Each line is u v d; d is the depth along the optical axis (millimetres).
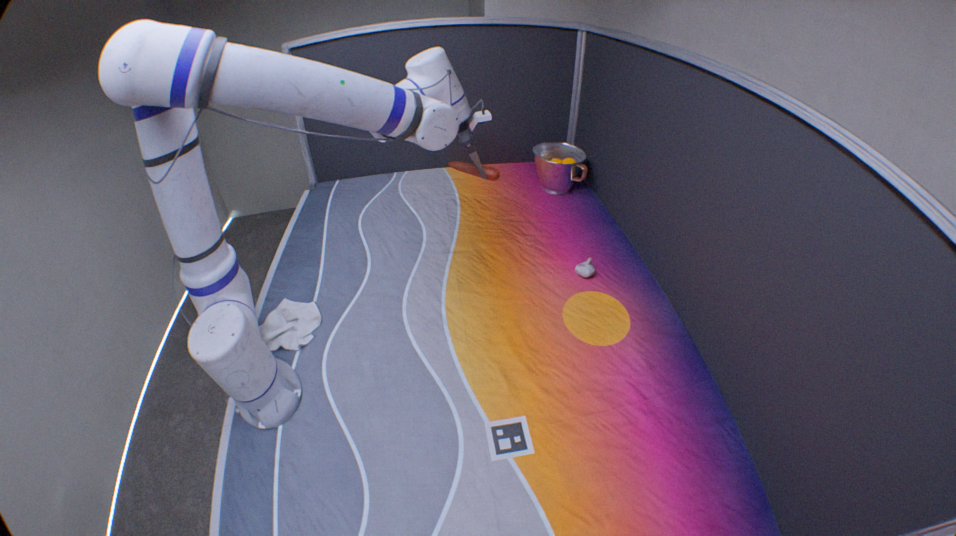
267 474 591
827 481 344
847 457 313
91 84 809
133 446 1038
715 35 723
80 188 891
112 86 220
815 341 450
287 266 1114
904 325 240
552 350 882
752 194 612
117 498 775
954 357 136
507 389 800
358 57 1203
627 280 1073
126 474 901
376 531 534
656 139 958
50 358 634
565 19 1374
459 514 575
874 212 299
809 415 440
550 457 669
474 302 1006
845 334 374
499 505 591
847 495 281
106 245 1134
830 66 382
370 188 1499
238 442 635
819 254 440
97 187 1029
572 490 609
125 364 1201
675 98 816
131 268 1361
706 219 792
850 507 263
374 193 1465
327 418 721
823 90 427
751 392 633
